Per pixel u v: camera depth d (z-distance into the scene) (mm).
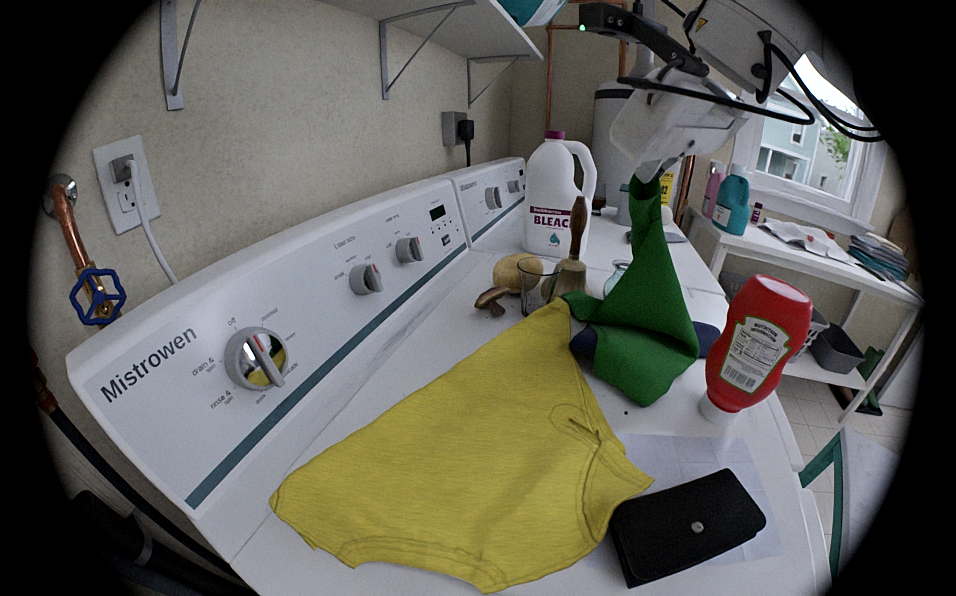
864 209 896
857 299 1086
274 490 228
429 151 890
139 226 258
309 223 370
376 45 553
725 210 1001
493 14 531
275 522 203
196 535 351
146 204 257
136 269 265
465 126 921
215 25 246
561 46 1247
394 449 251
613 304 349
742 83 155
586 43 1195
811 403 1246
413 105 752
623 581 154
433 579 179
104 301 196
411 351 373
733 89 1018
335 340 366
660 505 175
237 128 352
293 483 213
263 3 291
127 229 241
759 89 146
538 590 156
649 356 297
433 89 816
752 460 214
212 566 371
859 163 832
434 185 581
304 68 419
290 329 307
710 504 162
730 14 119
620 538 161
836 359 1012
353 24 471
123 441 143
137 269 267
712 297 523
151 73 201
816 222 1098
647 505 177
